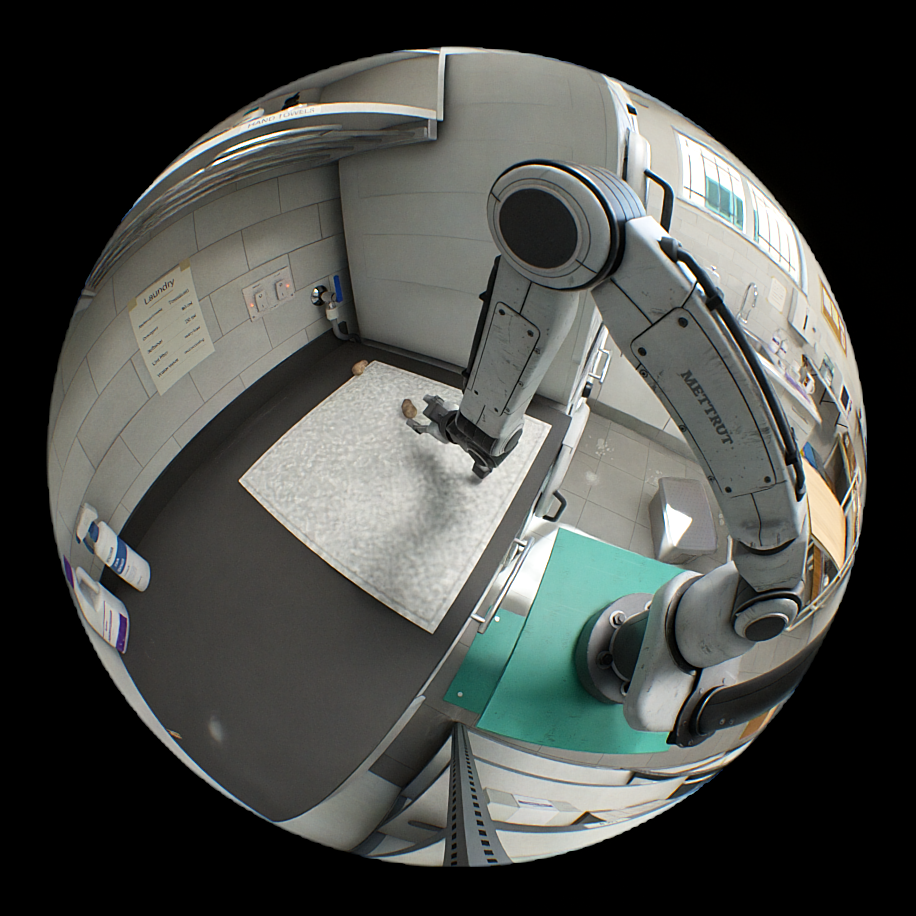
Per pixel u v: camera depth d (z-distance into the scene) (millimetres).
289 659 310
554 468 922
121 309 206
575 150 248
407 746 796
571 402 648
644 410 1636
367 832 206
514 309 166
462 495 478
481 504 468
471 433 304
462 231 446
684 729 130
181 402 432
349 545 421
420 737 827
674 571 424
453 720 882
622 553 455
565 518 1458
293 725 246
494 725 297
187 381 429
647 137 681
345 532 434
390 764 729
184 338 383
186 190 110
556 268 112
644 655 217
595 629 341
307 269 570
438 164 356
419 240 495
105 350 205
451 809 187
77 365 122
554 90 145
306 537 425
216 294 404
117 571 245
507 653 1054
